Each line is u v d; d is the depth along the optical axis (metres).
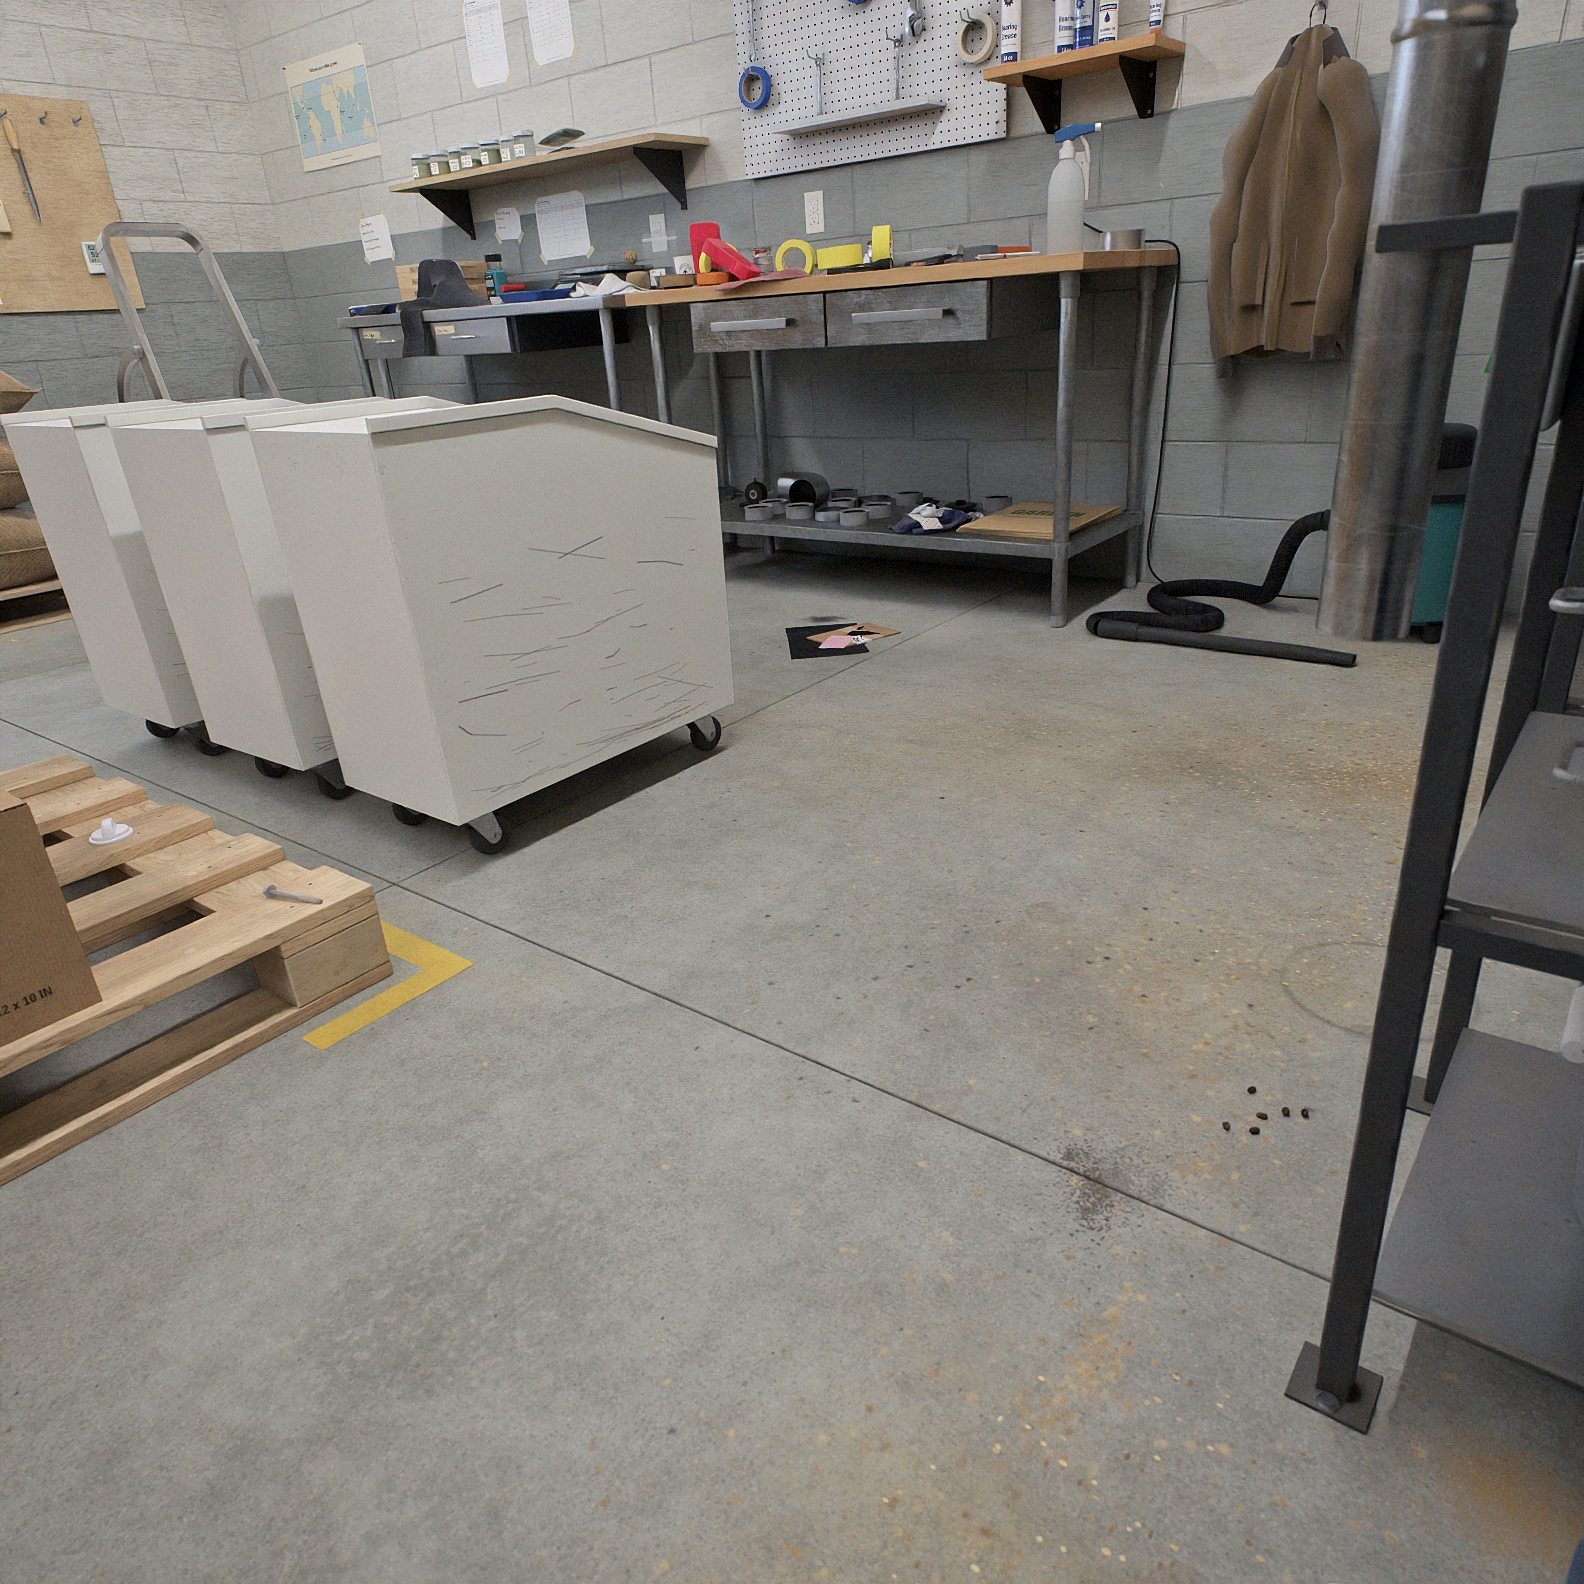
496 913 1.725
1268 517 3.072
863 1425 0.900
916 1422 0.900
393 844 1.984
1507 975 1.405
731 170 3.719
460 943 1.648
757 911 1.676
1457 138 0.629
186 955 1.381
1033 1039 1.346
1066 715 2.357
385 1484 0.883
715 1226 1.105
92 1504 0.886
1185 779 2.015
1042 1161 1.157
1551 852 0.768
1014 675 2.626
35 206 4.562
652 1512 0.847
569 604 1.876
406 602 1.643
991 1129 1.206
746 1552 0.816
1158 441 3.180
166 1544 0.852
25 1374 1.003
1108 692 2.472
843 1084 1.292
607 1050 1.382
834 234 3.571
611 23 3.804
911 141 3.285
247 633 1.993
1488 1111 1.031
